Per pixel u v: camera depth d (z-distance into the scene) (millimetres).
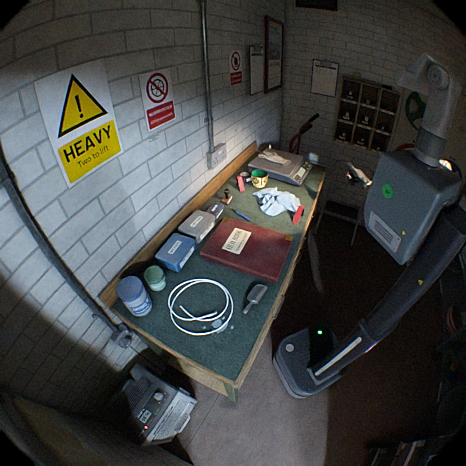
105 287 720
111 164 616
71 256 568
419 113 1247
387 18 940
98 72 446
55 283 528
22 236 407
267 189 1211
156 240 907
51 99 365
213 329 696
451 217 329
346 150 1919
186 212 1051
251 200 1187
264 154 1450
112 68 479
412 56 1051
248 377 1318
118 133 594
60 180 476
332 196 2299
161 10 500
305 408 1128
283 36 1401
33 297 460
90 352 702
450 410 635
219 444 984
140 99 619
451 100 251
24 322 432
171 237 930
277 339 1509
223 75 967
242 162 1464
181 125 845
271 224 1050
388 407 1003
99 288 701
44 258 482
